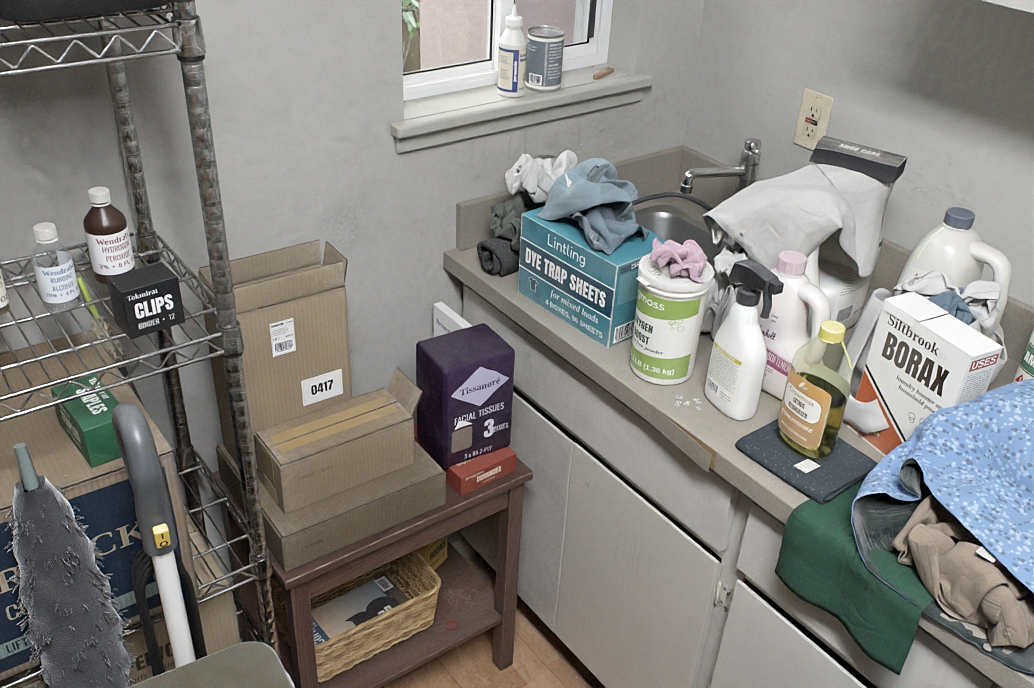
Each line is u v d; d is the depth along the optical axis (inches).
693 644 69.52
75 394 49.31
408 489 70.03
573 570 80.07
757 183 67.46
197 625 51.10
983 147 67.83
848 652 57.19
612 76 81.99
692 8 83.34
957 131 68.99
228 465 71.11
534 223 70.08
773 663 63.00
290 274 64.24
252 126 64.55
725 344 60.60
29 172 57.64
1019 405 51.92
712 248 84.34
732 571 64.88
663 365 63.99
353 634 77.24
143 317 51.40
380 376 81.79
